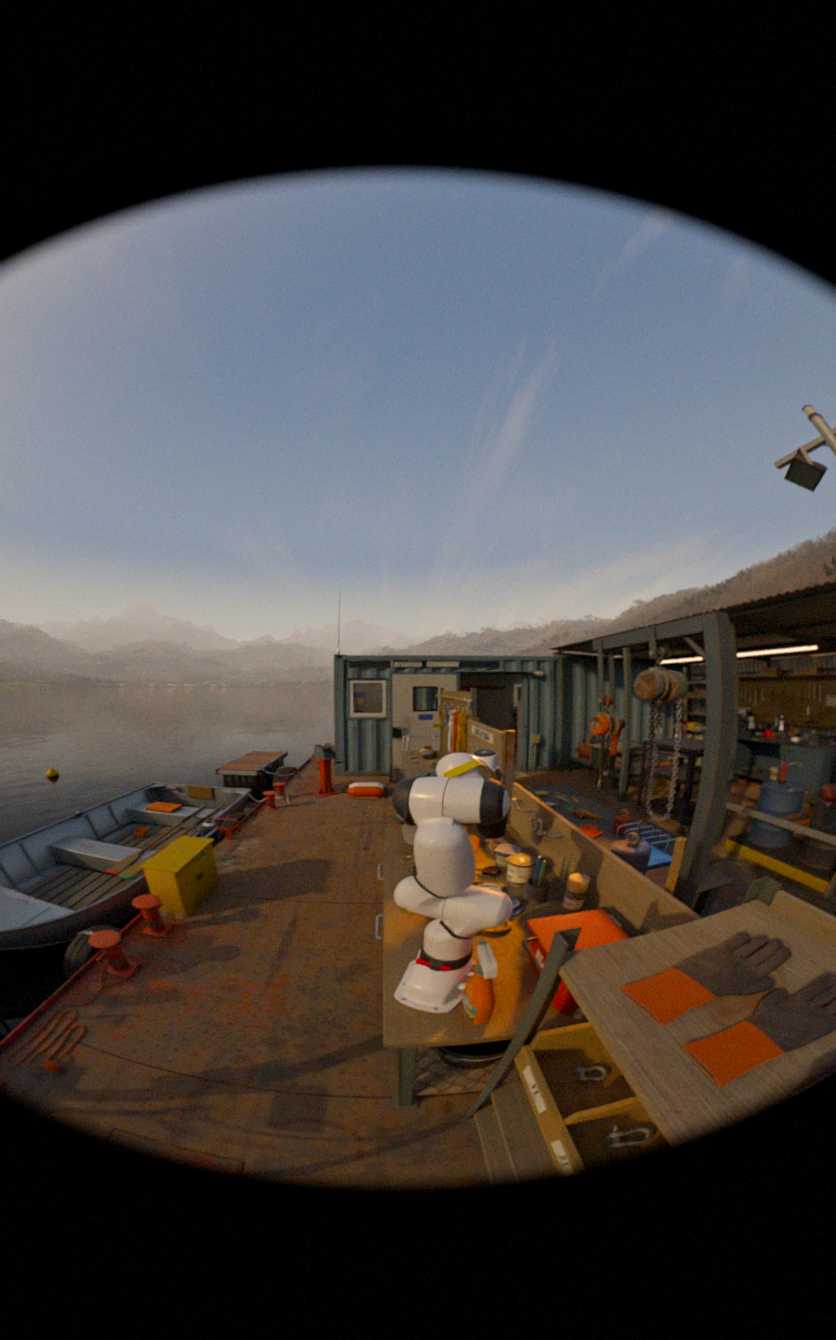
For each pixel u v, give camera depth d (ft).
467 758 2.331
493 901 1.961
